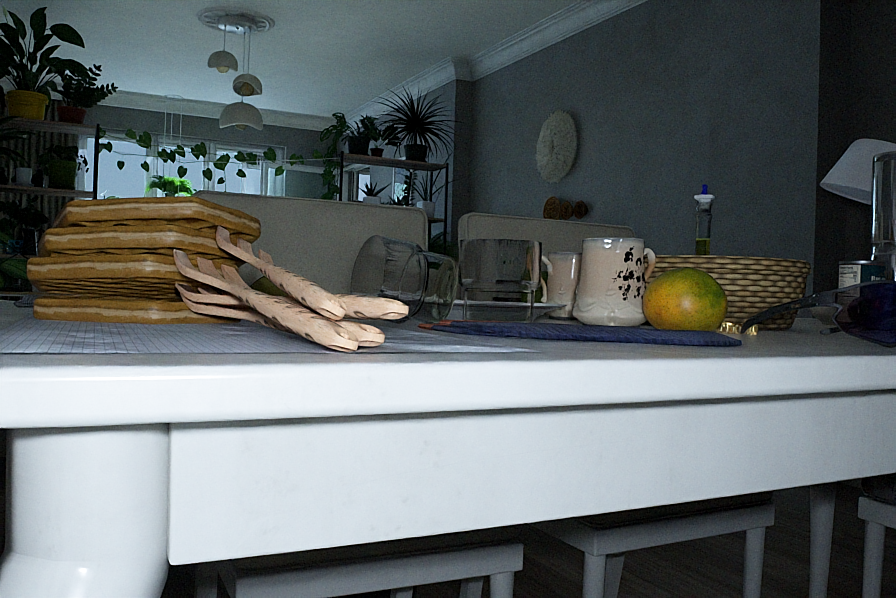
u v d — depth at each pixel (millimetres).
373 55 6297
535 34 5528
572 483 500
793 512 2903
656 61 4485
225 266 650
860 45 3369
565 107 5292
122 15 5476
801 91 3401
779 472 589
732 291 902
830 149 3364
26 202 7453
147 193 8269
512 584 1232
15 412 295
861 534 2637
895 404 653
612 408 513
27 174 4918
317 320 415
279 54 6339
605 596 1888
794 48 3436
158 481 389
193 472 393
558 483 495
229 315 582
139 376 316
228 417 334
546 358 421
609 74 4872
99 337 452
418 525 451
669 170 4373
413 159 6192
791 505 3003
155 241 613
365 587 1111
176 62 6639
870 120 3322
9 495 374
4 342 393
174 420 324
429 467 453
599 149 4948
